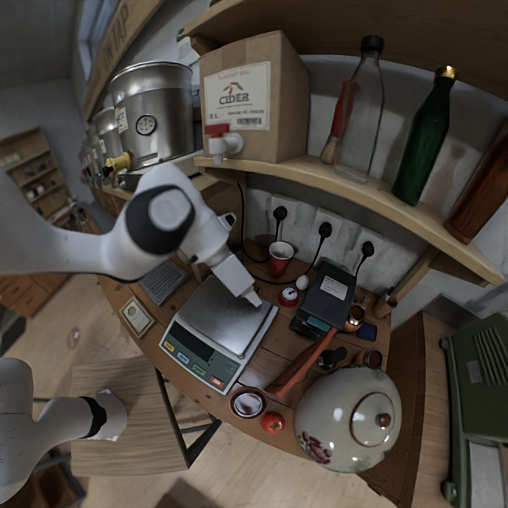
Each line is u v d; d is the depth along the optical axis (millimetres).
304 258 625
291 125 219
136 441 191
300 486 289
